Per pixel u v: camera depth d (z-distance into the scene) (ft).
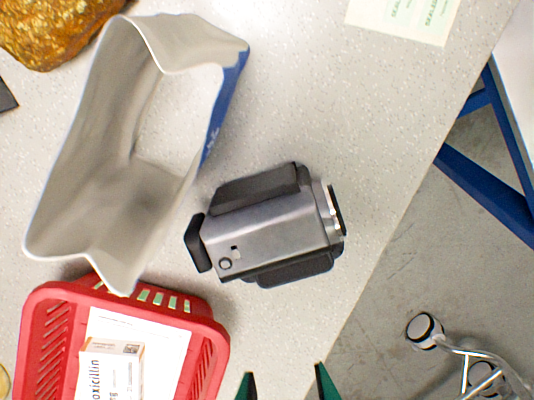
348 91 1.269
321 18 1.206
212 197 1.369
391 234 1.418
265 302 1.518
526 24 1.340
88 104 0.713
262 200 1.165
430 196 4.550
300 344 1.572
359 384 5.397
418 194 4.546
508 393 4.543
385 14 1.191
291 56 1.242
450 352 4.472
